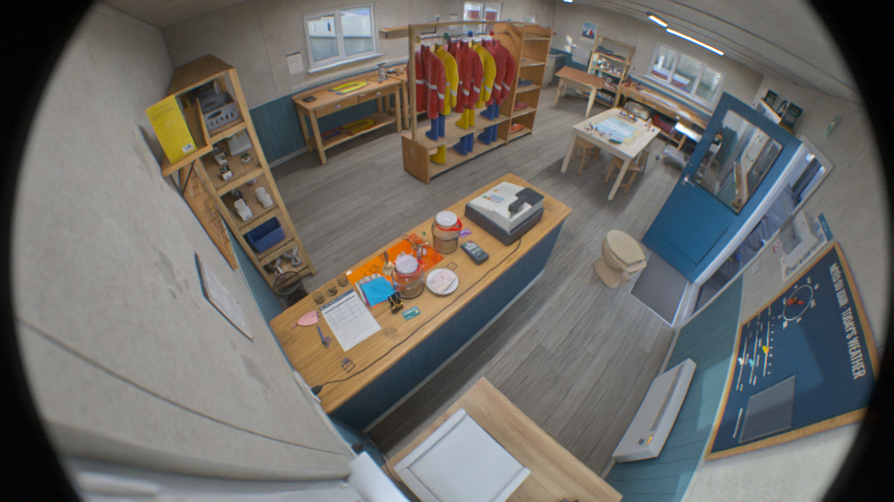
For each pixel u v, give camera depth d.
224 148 1.899
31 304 0.095
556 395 2.030
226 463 0.268
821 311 0.598
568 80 5.242
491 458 1.010
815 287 0.689
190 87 1.073
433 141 3.392
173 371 0.291
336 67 3.637
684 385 1.409
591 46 5.819
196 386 0.332
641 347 2.278
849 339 0.411
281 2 2.450
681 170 4.537
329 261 2.783
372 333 1.350
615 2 2.384
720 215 2.181
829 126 0.881
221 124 1.370
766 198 1.726
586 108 6.018
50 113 0.155
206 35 2.081
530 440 1.237
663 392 1.545
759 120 1.474
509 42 3.247
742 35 0.942
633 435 1.481
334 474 0.666
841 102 0.771
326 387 1.163
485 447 1.039
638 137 3.489
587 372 2.146
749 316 1.209
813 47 0.421
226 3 1.699
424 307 1.457
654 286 2.720
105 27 0.355
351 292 1.491
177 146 0.658
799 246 0.883
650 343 2.300
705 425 1.000
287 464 0.444
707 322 1.782
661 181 4.147
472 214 1.827
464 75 2.882
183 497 0.168
